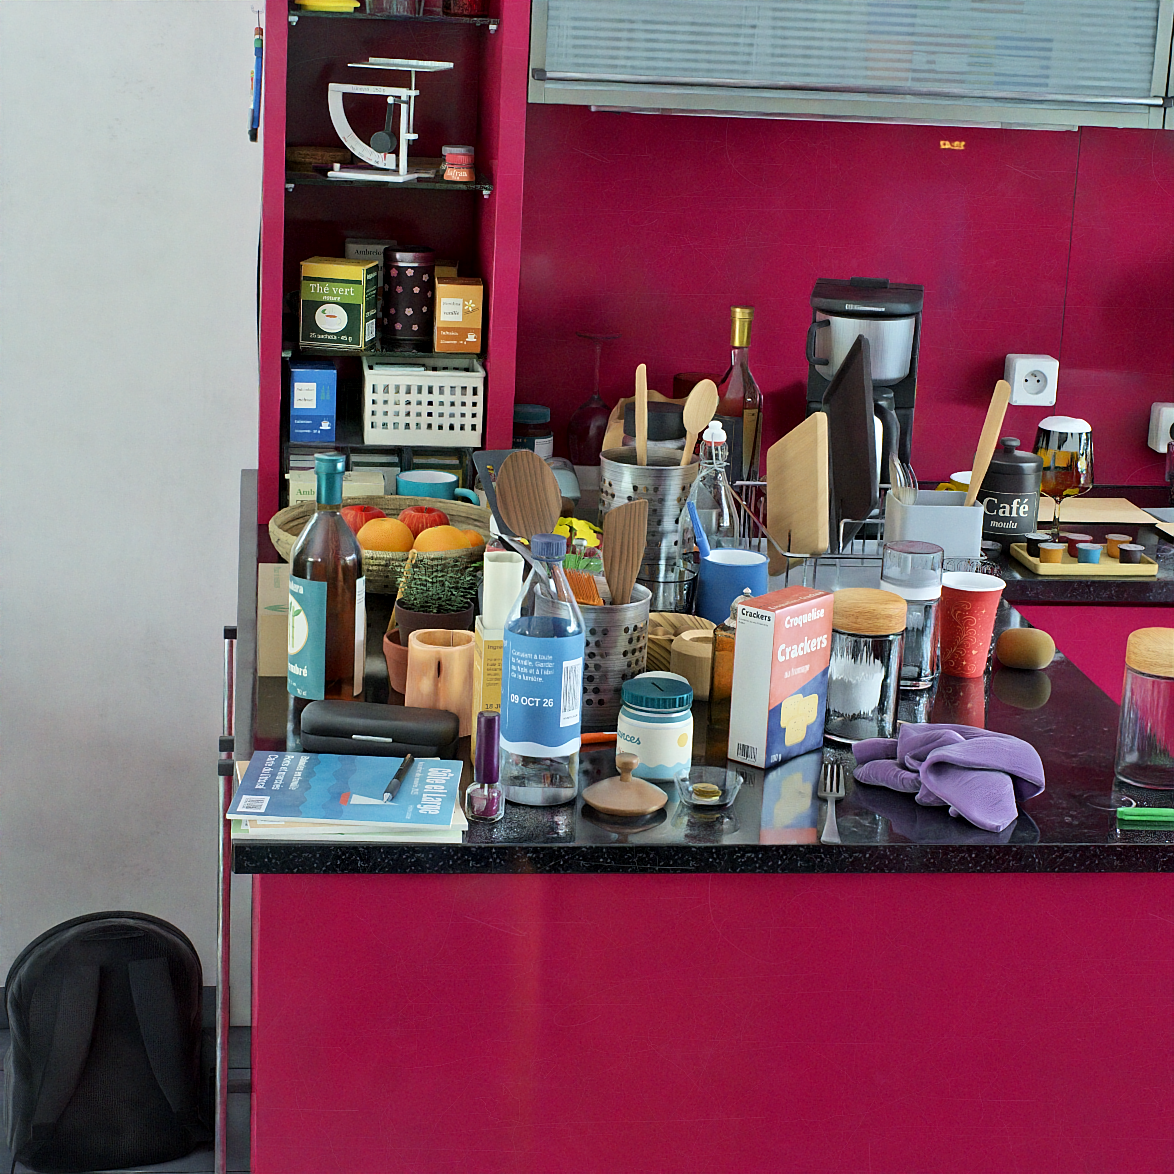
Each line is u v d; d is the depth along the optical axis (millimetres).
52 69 3667
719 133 3808
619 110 3502
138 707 3929
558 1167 2460
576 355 3868
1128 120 3516
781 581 3327
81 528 3846
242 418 3834
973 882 2437
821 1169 2497
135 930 3518
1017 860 2421
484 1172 2451
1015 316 3940
